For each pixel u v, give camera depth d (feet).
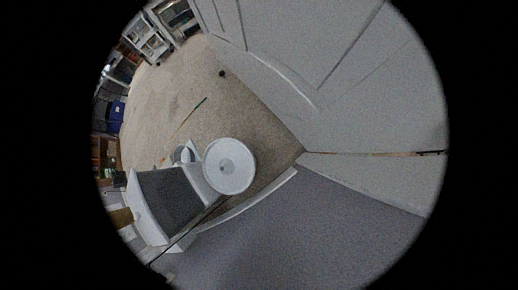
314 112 0.576
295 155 1.277
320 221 0.283
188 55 1.687
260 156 1.274
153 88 1.546
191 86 1.470
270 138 1.312
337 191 0.366
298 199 0.548
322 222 0.271
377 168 0.221
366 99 0.225
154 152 1.242
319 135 0.715
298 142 1.305
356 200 0.237
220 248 0.372
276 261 0.186
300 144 1.300
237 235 0.488
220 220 0.897
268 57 0.531
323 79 0.347
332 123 0.491
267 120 1.350
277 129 1.331
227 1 0.201
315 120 0.627
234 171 0.913
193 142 1.279
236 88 1.436
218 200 1.158
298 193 0.614
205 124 1.340
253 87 1.198
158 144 1.274
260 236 0.391
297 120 0.876
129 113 1.449
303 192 0.583
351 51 0.168
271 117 1.358
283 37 0.306
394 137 0.173
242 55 0.712
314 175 0.675
